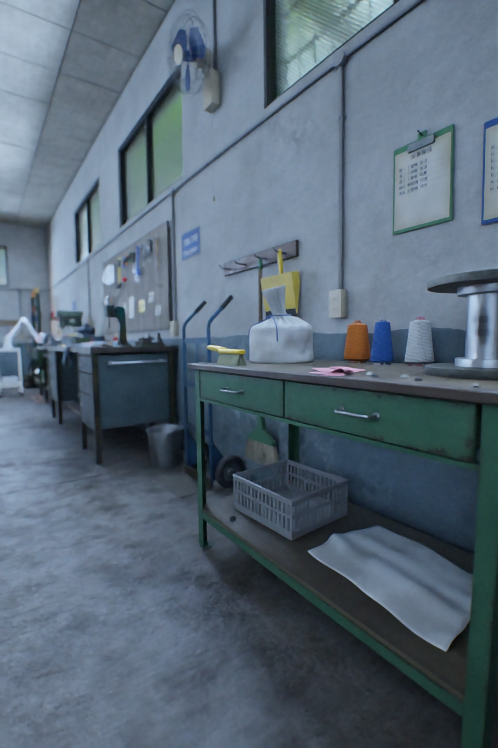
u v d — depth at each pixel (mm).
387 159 1445
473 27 1163
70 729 847
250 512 1519
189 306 2879
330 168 1678
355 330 1468
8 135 4618
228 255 2397
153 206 3297
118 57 3374
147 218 3472
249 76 2113
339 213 1628
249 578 1412
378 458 1563
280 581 1391
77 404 4097
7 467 2701
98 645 1095
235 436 2454
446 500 1335
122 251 4015
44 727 850
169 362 3052
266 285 1972
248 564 1502
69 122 4380
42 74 3562
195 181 2693
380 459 1555
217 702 916
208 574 1439
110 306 3137
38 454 3019
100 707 902
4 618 1202
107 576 1428
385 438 843
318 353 1808
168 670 1009
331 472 1783
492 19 1118
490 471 671
